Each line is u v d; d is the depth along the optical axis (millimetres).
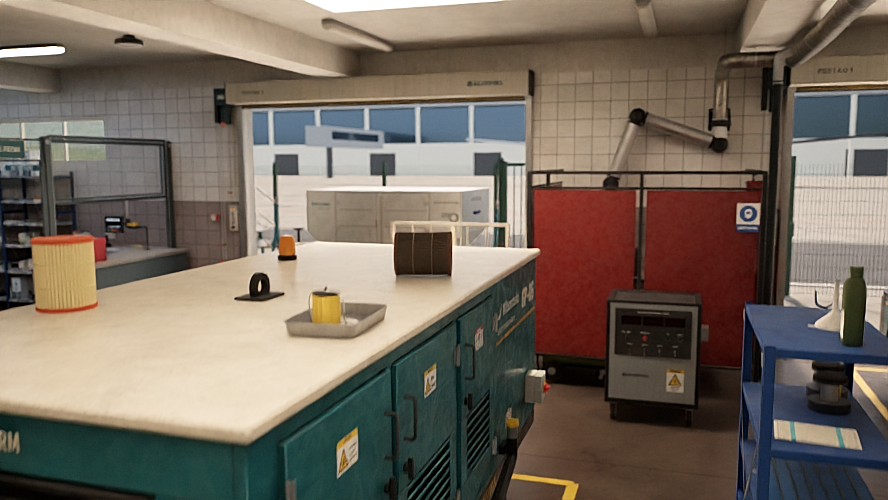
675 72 8178
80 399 1585
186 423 1452
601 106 8462
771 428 2313
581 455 5348
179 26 5969
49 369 1817
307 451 1647
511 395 3757
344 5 6730
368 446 1975
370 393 1976
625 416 6163
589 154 8565
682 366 5824
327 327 2113
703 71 8089
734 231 6337
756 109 7971
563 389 6901
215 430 1431
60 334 2190
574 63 8498
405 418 2240
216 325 2302
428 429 2453
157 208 10487
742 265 6349
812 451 2304
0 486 1667
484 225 8278
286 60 7593
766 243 6773
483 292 3149
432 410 2487
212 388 1658
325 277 3258
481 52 8813
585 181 8614
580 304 6816
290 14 6860
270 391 1634
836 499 2432
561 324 6892
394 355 2179
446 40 8361
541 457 5315
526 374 4080
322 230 11213
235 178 10028
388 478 2122
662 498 4660
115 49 8914
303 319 2276
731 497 4670
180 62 10085
